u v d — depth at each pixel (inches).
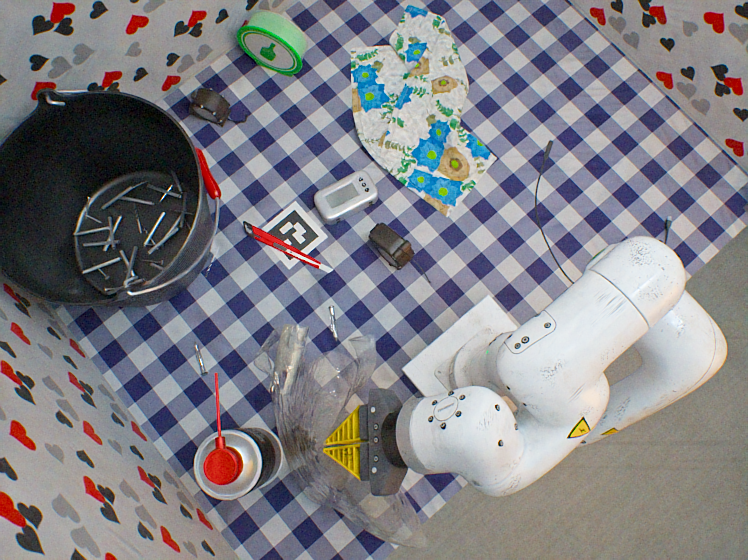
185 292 43.98
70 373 37.50
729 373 75.86
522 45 48.58
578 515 72.06
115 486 31.60
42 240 40.98
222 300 43.87
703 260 44.78
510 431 23.39
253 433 36.15
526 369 22.84
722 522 71.97
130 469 34.94
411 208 45.50
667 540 71.49
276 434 41.85
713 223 45.41
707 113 45.64
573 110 47.36
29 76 36.94
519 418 25.75
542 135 46.88
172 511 35.89
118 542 27.65
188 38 43.95
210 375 42.69
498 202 45.65
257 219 45.23
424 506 40.88
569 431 23.77
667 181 46.12
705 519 72.03
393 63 47.98
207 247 38.11
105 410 38.20
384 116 46.60
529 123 47.09
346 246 44.82
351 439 28.30
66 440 30.48
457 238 45.01
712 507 72.34
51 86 38.73
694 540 71.51
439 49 47.65
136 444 38.67
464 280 44.32
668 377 26.06
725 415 74.72
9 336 33.45
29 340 35.54
